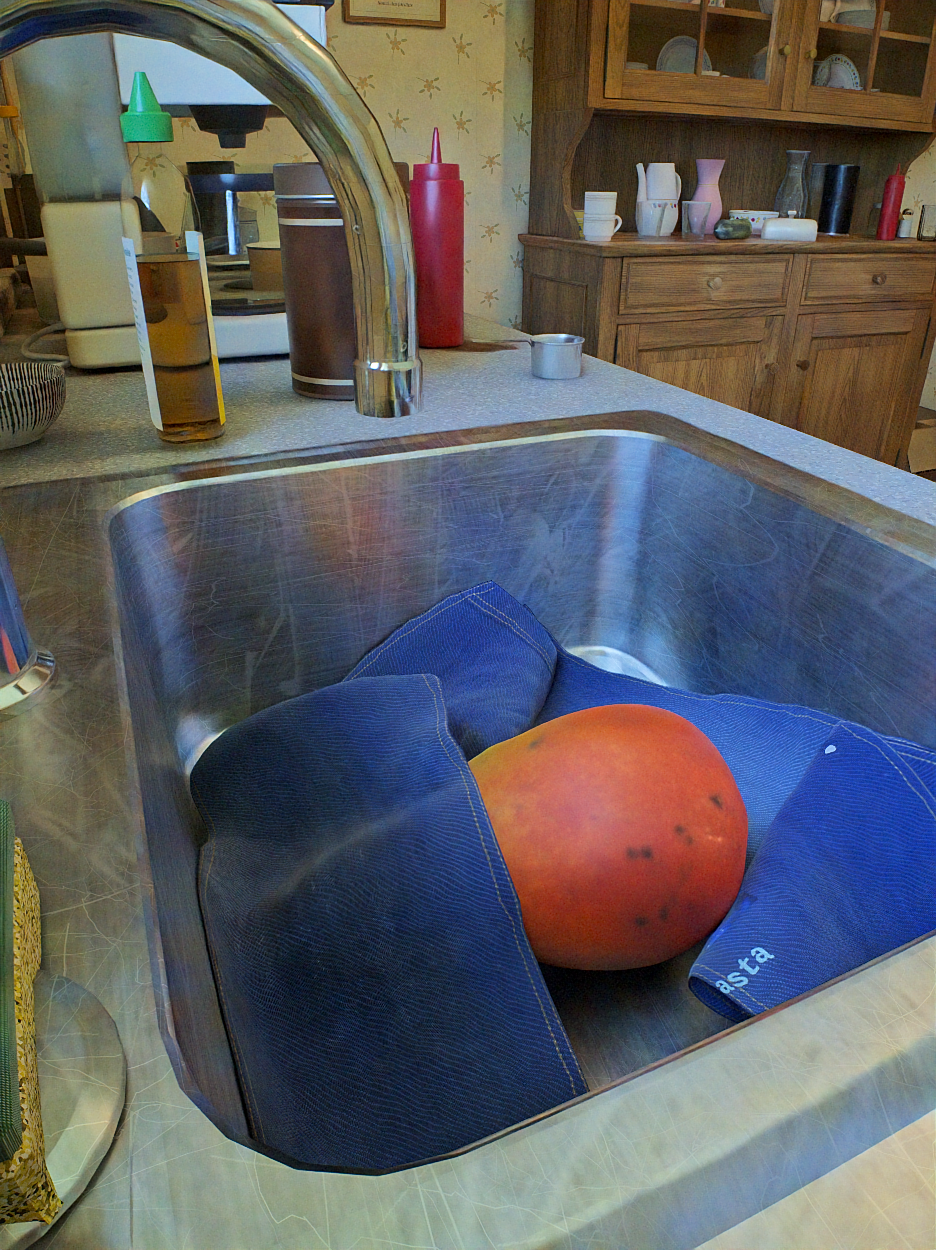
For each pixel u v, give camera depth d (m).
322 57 0.237
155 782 0.306
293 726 0.449
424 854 0.348
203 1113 0.158
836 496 0.467
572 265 2.093
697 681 0.572
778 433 0.590
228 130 0.757
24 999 0.160
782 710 0.494
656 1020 0.365
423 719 0.417
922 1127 0.161
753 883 0.356
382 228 0.265
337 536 0.536
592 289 2.032
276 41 0.229
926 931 0.359
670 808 0.336
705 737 0.373
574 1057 0.325
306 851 0.414
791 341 2.298
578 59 1.905
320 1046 0.328
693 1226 0.144
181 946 0.238
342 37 1.913
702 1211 0.146
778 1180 0.151
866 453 2.626
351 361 0.652
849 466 0.524
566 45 1.937
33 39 0.212
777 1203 0.149
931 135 2.348
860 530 0.429
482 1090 0.318
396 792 0.401
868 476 0.507
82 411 0.644
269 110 0.851
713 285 2.078
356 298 0.280
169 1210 0.142
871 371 2.476
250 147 1.944
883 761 0.386
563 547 0.611
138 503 0.469
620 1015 0.368
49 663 0.294
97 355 0.751
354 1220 0.141
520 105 2.147
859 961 0.342
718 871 0.338
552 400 0.669
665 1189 0.146
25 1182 0.130
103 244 0.711
